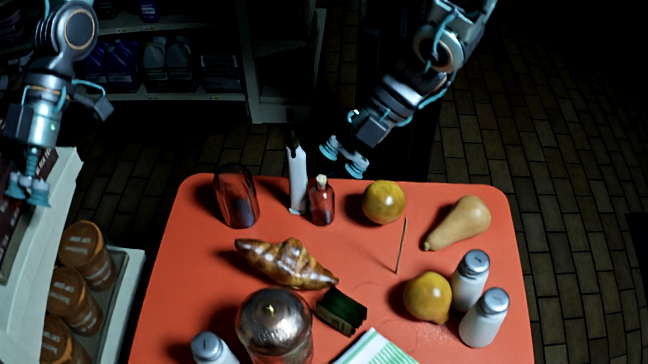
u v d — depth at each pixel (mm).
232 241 758
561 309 1554
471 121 2257
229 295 690
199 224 781
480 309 576
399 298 686
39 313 476
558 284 1629
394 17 1062
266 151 2124
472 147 2134
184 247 748
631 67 2677
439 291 617
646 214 1829
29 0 2170
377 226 777
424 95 629
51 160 551
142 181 2006
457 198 815
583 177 1999
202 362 523
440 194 822
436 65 551
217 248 748
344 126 2233
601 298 1566
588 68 2621
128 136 2208
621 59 2735
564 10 3159
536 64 2617
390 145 1354
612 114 2318
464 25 495
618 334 1443
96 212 1883
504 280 700
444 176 2013
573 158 2083
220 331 649
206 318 662
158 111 2307
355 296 689
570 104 2364
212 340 528
